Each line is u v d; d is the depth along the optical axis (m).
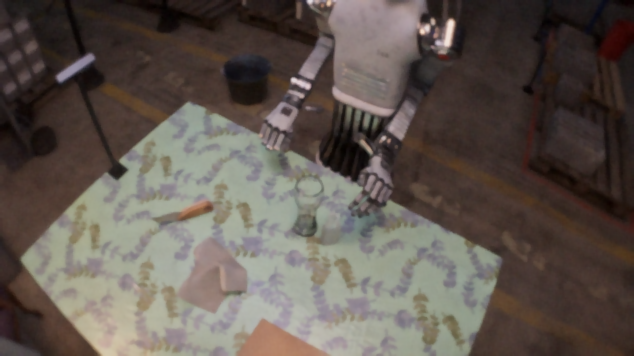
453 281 1.025
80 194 2.016
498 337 1.576
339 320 0.951
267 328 0.927
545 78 2.943
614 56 3.181
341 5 0.956
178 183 1.212
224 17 3.340
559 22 4.002
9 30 2.082
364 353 0.894
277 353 0.885
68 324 1.520
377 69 1.050
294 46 3.028
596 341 1.522
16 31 2.127
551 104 2.537
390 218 1.159
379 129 1.255
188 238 1.087
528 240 1.930
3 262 1.529
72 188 2.040
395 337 0.921
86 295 0.941
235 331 0.920
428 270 1.048
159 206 1.152
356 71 1.096
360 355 0.890
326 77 2.769
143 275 1.000
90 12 3.545
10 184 2.027
